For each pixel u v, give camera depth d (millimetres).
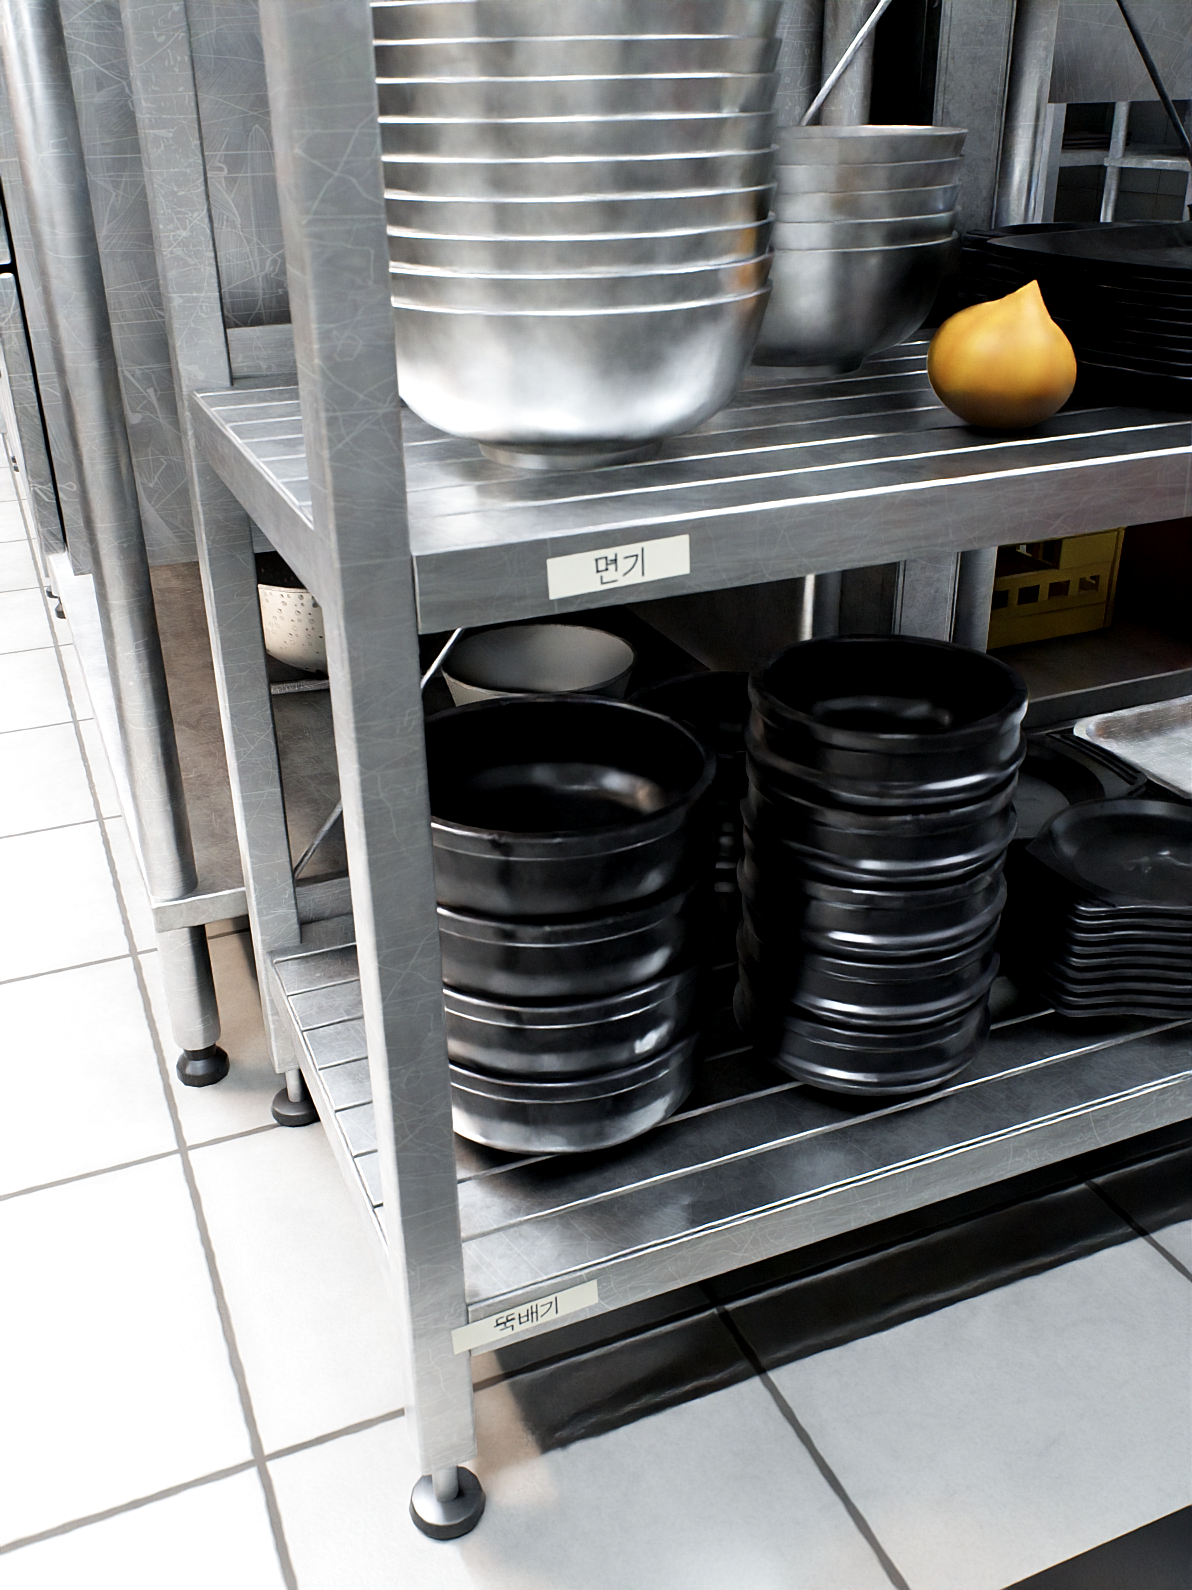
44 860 1517
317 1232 1020
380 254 516
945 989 836
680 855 761
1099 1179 1056
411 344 641
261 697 973
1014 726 784
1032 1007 975
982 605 1286
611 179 584
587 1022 769
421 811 615
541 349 613
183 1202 1049
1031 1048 934
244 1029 1240
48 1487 839
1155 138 4084
